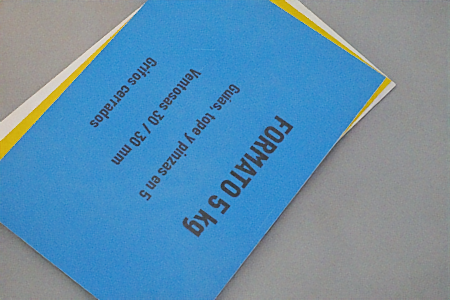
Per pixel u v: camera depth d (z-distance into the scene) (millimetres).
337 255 369
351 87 394
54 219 369
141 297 358
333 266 367
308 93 393
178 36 402
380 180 381
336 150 386
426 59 403
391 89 397
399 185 381
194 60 398
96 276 361
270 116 388
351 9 412
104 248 365
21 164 378
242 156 381
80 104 389
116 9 411
